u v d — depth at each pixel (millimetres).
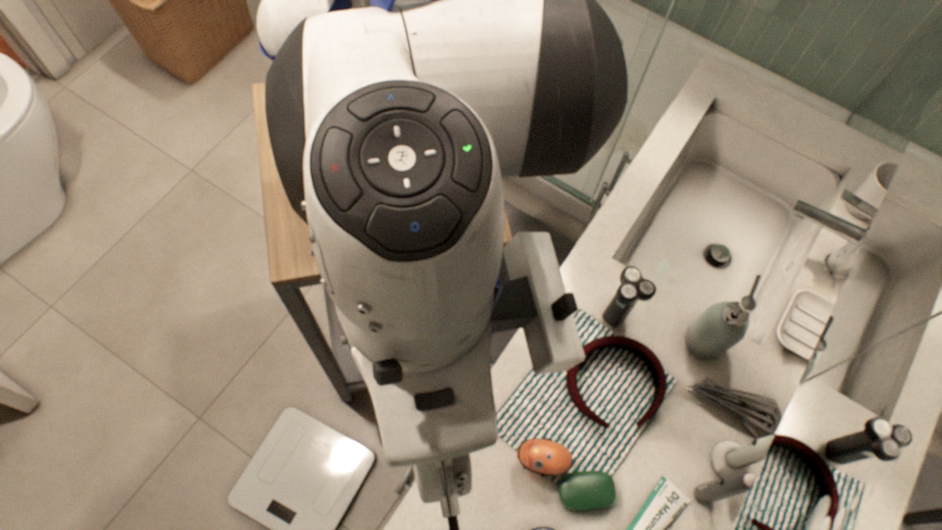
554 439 1042
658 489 1014
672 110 1328
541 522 993
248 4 2524
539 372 406
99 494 1779
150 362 1934
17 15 2089
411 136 246
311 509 1760
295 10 832
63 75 2345
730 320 993
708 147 1451
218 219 2138
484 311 344
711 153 1460
